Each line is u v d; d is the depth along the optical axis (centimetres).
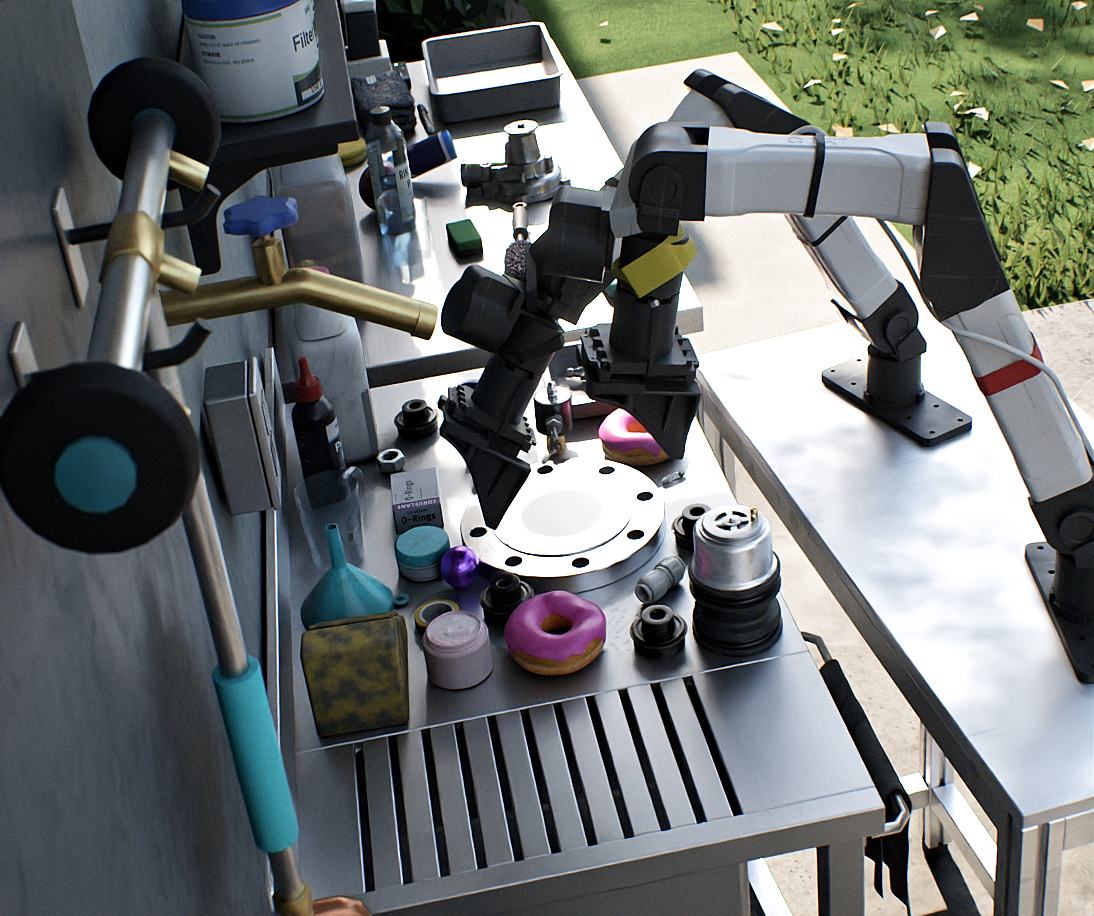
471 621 155.0
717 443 201.3
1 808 51.1
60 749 59.8
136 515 55.2
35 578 60.3
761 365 194.4
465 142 282.6
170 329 127.4
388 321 118.0
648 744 144.2
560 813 138.1
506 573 163.5
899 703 275.9
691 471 182.0
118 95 83.2
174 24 165.5
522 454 189.7
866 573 156.5
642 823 135.9
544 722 148.4
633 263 133.1
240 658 80.3
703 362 196.8
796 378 190.7
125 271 66.0
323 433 179.0
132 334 61.6
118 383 53.0
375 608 163.7
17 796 53.1
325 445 179.7
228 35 134.9
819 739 142.0
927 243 127.0
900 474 170.5
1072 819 129.0
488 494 161.2
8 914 49.9
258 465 137.6
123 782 69.8
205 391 135.6
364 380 188.1
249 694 80.7
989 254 126.7
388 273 238.8
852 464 173.3
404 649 155.5
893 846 150.7
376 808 141.4
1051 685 139.6
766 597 151.4
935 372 188.0
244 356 186.9
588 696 151.0
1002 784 130.2
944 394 183.5
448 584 169.0
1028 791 129.2
